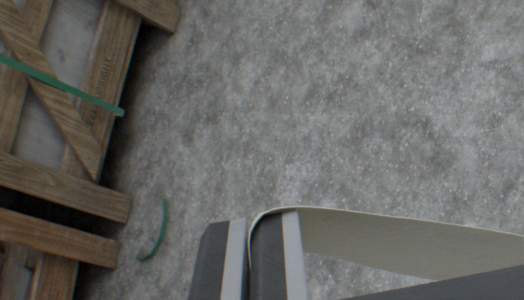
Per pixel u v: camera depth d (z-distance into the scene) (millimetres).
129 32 1949
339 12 1784
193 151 1913
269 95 1829
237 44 1926
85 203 1847
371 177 1632
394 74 1666
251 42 1902
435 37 1638
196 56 1993
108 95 1911
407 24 1682
